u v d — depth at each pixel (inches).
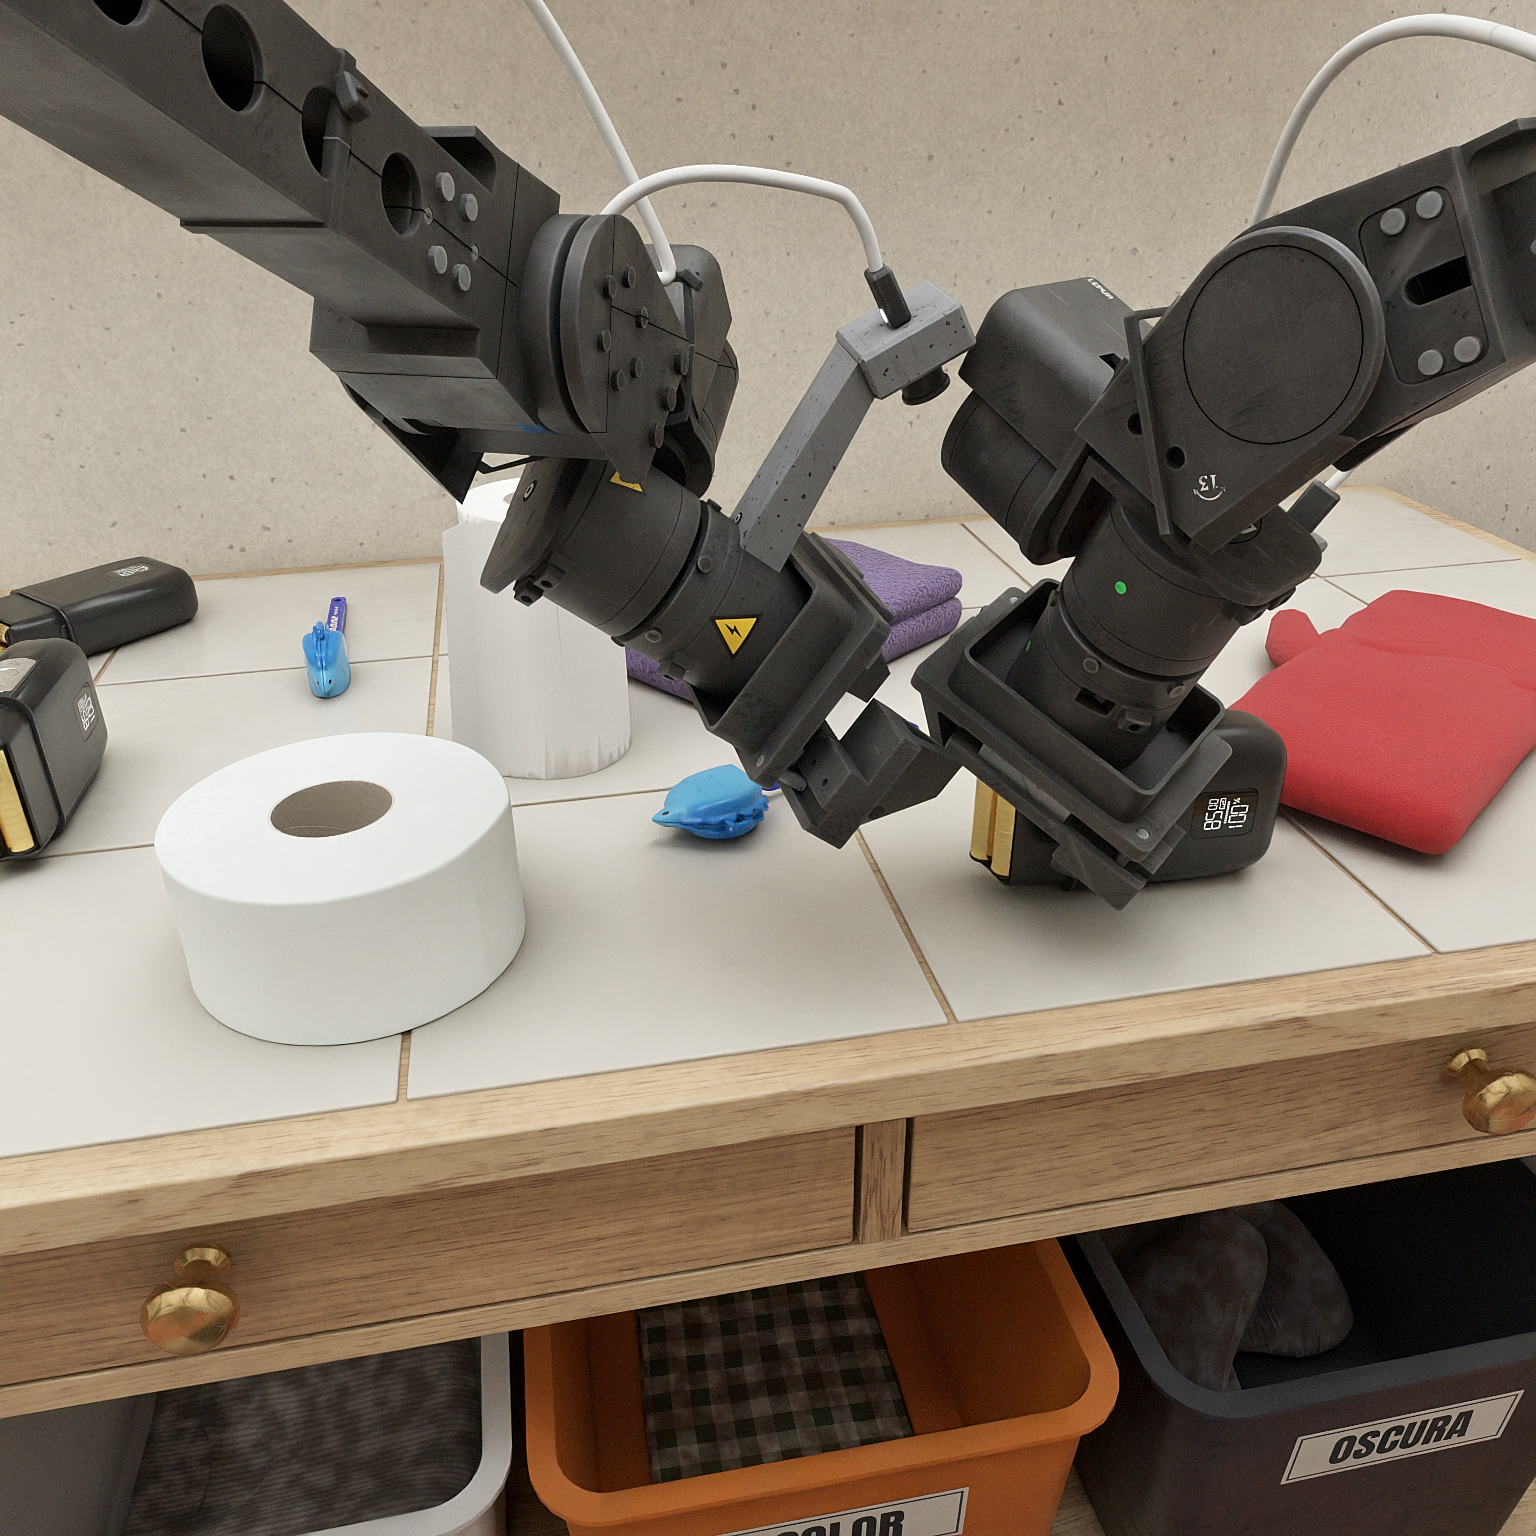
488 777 20.07
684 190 34.55
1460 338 11.72
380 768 20.41
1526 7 36.48
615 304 13.42
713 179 14.59
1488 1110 20.84
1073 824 18.37
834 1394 38.35
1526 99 37.71
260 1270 19.04
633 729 27.12
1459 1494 32.48
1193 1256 37.69
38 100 7.96
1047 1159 21.16
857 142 34.80
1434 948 19.93
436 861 17.93
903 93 34.45
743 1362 39.38
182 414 34.80
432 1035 18.46
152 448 35.05
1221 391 13.14
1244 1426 28.50
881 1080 17.69
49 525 35.48
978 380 16.15
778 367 37.24
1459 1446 31.08
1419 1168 23.14
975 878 21.83
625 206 14.59
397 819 18.93
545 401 13.24
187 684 29.62
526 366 12.96
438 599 34.48
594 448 14.98
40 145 31.33
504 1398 28.07
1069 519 16.10
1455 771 22.32
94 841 23.45
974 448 16.53
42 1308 18.59
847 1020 18.59
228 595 34.83
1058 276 37.54
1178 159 36.62
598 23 32.36
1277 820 23.34
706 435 17.14
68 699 24.15
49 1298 18.53
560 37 14.15
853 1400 38.15
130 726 27.70
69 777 23.79
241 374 34.61
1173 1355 36.76
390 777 20.13
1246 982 19.32
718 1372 39.06
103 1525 35.10
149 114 7.99
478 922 18.77
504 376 12.58
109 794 25.01
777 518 16.79
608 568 16.07
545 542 15.46
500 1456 26.88
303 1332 19.80
